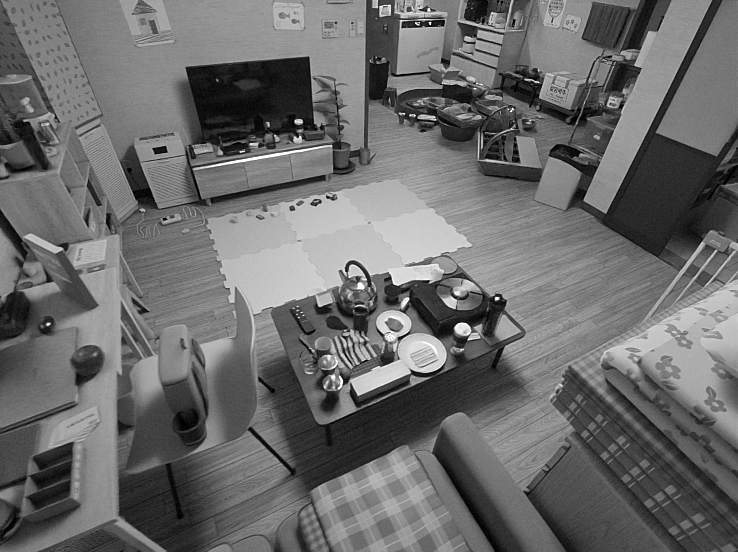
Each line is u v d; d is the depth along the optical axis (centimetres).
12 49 206.8
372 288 186.0
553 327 229.4
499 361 209.4
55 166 187.2
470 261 275.6
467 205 335.5
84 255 196.9
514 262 276.2
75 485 86.3
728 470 67.7
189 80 276.2
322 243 285.4
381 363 166.7
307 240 287.7
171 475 132.3
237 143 319.9
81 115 248.6
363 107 374.7
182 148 294.9
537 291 253.4
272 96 309.6
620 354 82.2
